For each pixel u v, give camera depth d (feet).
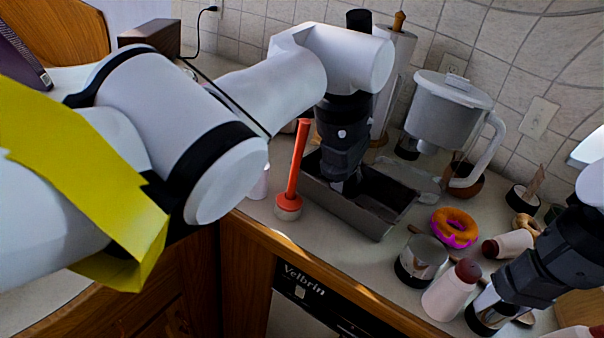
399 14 2.263
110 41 5.046
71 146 0.440
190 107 0.619
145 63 0.644
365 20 1.234
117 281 0.618
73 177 0.433
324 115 1.415
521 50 2.251
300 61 1.006
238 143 0.612
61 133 0.431
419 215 2.223
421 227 2.129
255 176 0.769
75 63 5.988
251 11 3.372
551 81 2.249
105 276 0.617
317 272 1.765
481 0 2.221
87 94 0.617
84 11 4.894
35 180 0.388
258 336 3.035
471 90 1.875
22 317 1.222
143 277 0.574
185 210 0.617
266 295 2.516
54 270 0.468
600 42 2.082
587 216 1.063
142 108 0.603
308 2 3.000
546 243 1.172
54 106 0.448
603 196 0.952
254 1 3.283
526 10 2.130
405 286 1.731
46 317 1.228
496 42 2.323
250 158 0.659
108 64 0.623
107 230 0.464
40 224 0.394
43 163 0.398
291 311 2.289
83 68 3.192
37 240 0.396
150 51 0.686
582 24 2.072
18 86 0.440
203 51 4.008
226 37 3.734
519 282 1.268
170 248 1.773
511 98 2.496
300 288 2.010
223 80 0.855
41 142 0.406
